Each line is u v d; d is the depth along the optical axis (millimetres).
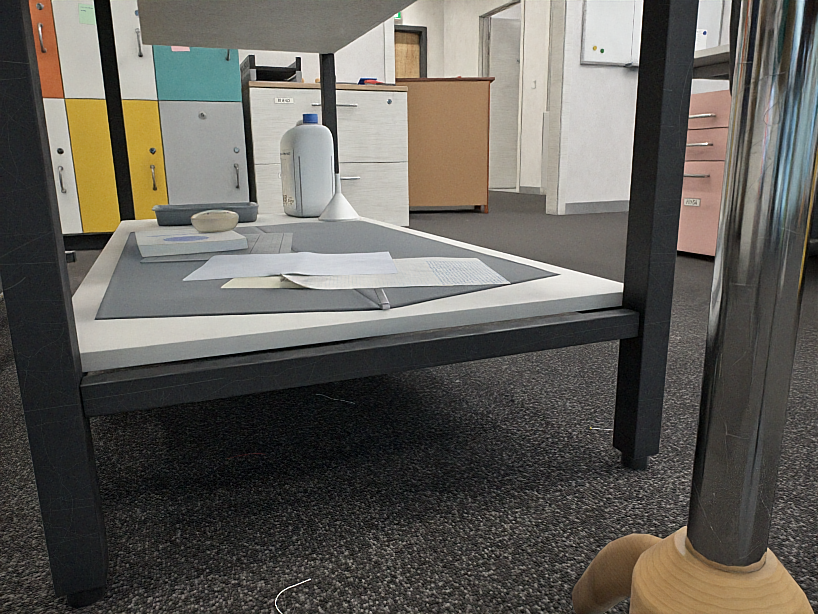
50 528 502
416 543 612
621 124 4206
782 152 210
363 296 717
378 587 550
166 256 1031
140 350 538
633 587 275
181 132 2775
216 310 660
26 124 438
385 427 880
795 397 967
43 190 450
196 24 1449
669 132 653
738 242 224
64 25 2527
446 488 714
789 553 589
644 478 730
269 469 765
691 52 642
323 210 1759
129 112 2681
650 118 658
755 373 229
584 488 710
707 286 1802
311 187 1730
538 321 668
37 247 457
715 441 243
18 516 670
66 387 484
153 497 704
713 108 2124
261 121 2894
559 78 3979
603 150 4196
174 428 887
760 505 242
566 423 885
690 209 2260
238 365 541
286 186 1794
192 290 764
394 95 3106
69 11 2523
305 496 702
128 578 567
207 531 638
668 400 963
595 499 687
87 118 2627
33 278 460
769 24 205
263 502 690
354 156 3095
